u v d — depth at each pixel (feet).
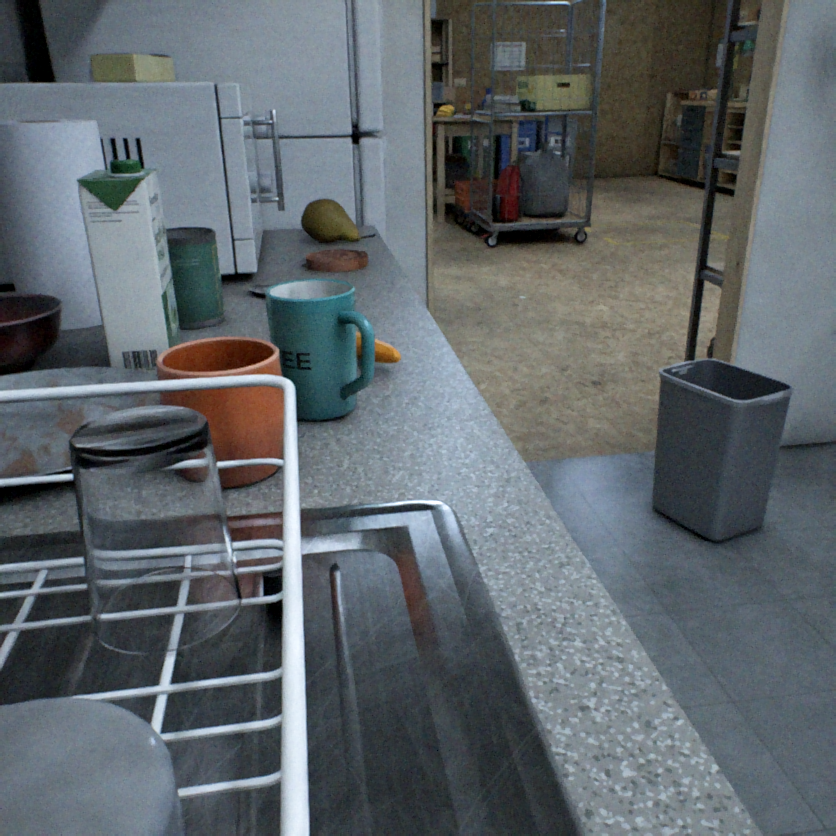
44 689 1.309
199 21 4.843
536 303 15.075
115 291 2.509
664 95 32.879
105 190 2.395
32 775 0.644
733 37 8.915
